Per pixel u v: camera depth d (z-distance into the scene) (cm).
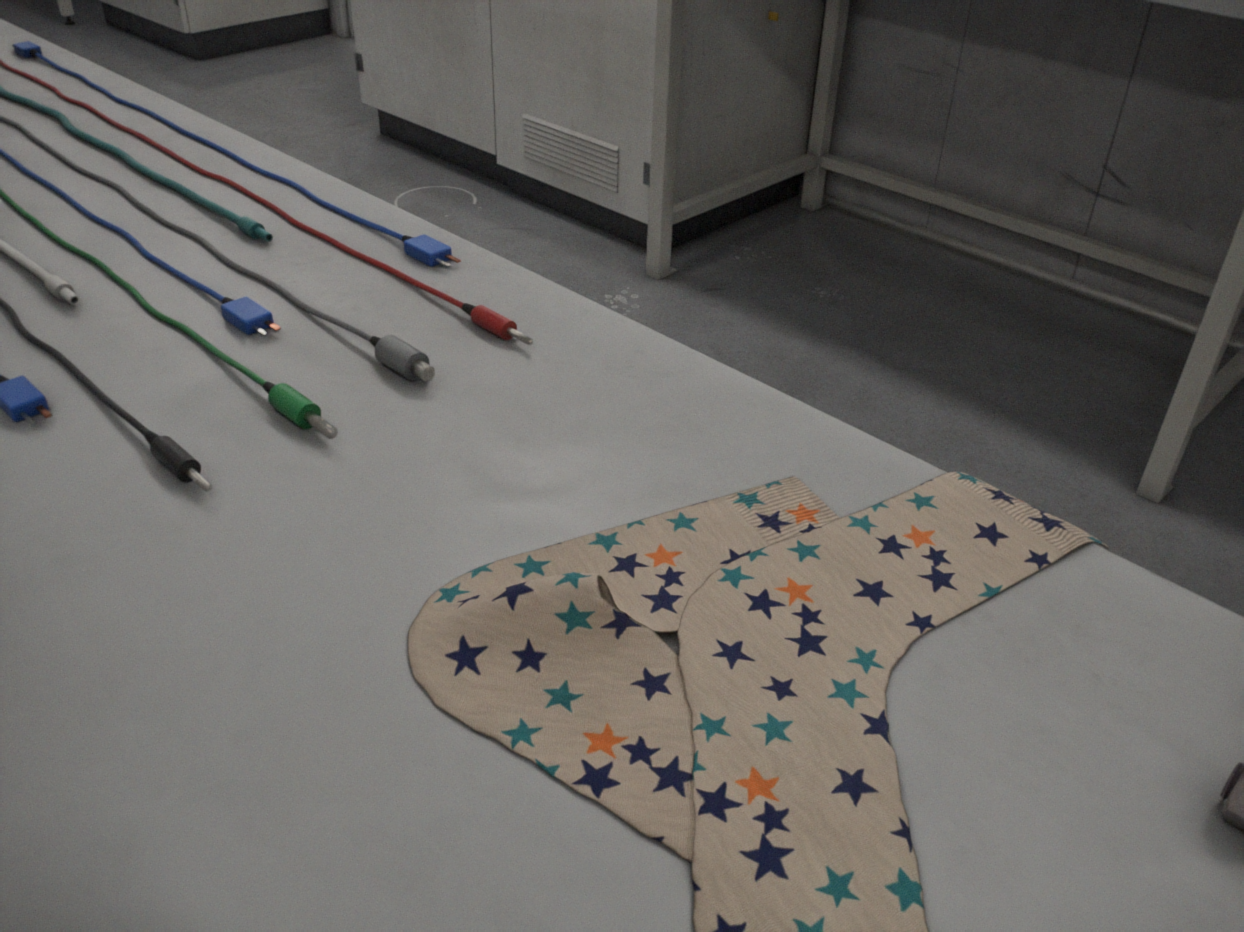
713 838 32.0
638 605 40.6
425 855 31.9
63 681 37.1
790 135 272.8
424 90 288.8
